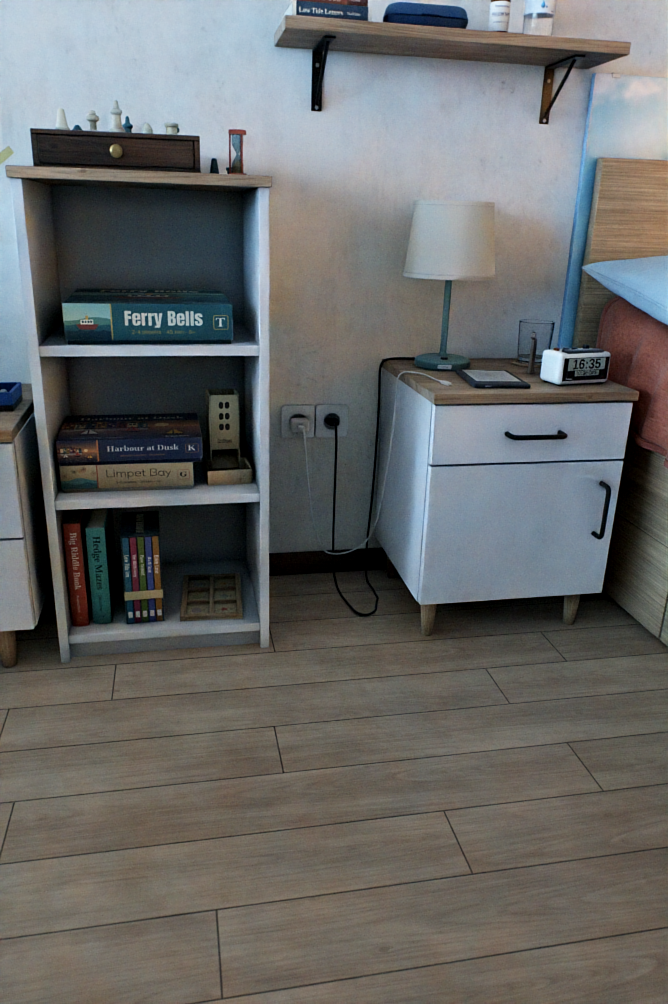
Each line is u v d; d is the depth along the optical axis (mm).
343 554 1973
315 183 1664
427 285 1787
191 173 1283
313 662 1581
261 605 1593
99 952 947
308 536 1950
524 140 1717
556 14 1640
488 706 1454
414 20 1472
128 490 1505
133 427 1545
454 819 1176
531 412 1510
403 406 1668
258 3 1529
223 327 1408
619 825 1174
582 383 1594
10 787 1213
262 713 1413
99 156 1269
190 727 1369
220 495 1498
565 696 1492
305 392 1819
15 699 1432
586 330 1845
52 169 1242
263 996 900
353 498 1937
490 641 1681
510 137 1709
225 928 984
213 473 1541
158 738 1337
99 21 1488
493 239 1608
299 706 1437
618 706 1466
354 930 987
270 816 1171
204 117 1580
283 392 1809
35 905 1009
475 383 1518
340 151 1652
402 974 931
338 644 1651
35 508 1506
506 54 1565
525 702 1469
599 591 1690
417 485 1591
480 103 1673
